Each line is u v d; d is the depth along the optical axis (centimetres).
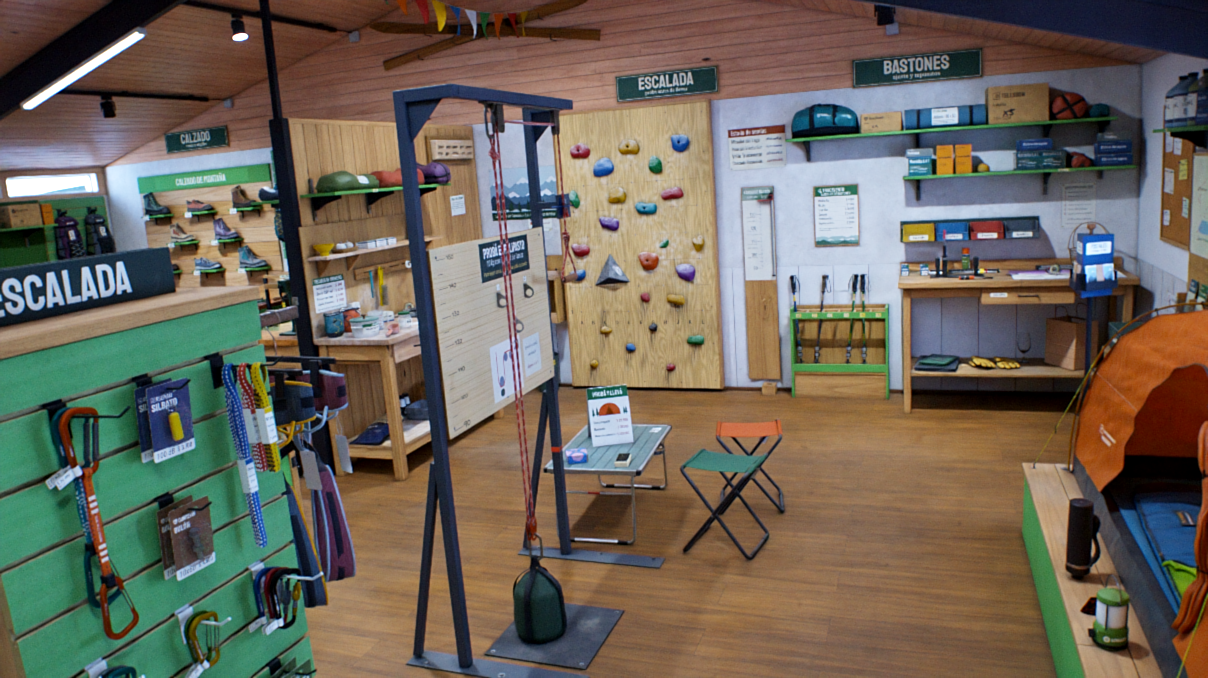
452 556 300.8
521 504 465.4
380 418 542.3
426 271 284.1
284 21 637.1
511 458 543.7
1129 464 351.2
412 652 323.3
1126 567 265.2
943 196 586.7
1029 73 552.4
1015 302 535.2
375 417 576.3
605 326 685.4
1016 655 289.9
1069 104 520.7
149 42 597.9
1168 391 330.3
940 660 291.5
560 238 693.4
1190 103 373.9
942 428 537.3
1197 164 418.8
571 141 663.9
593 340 691.5
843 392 621.6
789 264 633.5
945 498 428.8
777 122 615.8
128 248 863.7
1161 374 280.5
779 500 444.0
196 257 830.3
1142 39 336.4
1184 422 334.9
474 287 312.5
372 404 572.9
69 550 120.3
